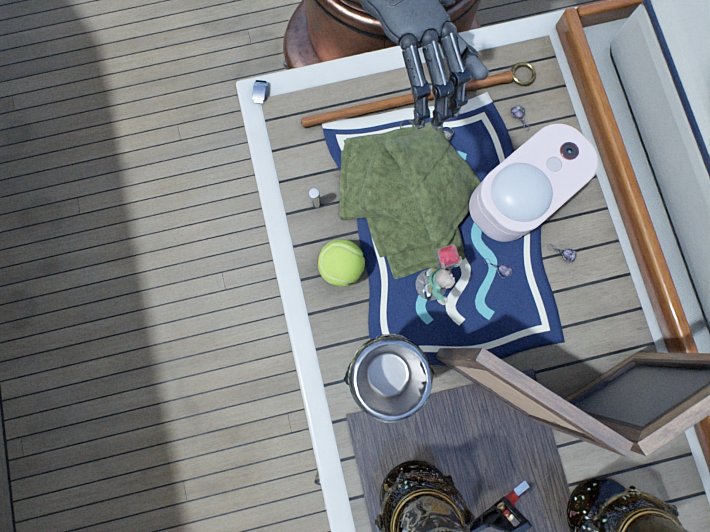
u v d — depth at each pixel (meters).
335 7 0.873
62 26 1.416
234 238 1.304
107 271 1.289
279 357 1.249
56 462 1.206
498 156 0.708
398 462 0.634
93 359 1.249
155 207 1.320
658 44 0.627
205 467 1.203
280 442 1.212
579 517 0.615
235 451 1.209
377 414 0.466
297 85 0.736
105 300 1.276
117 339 1.258
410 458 0.635
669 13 0.619
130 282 1.284
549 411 0.485
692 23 0.614
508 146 0.711
